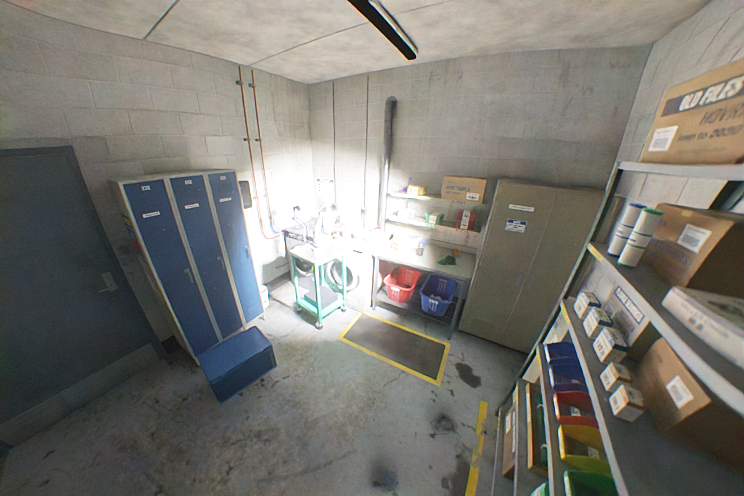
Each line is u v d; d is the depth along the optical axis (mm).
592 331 885
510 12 1194
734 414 414
